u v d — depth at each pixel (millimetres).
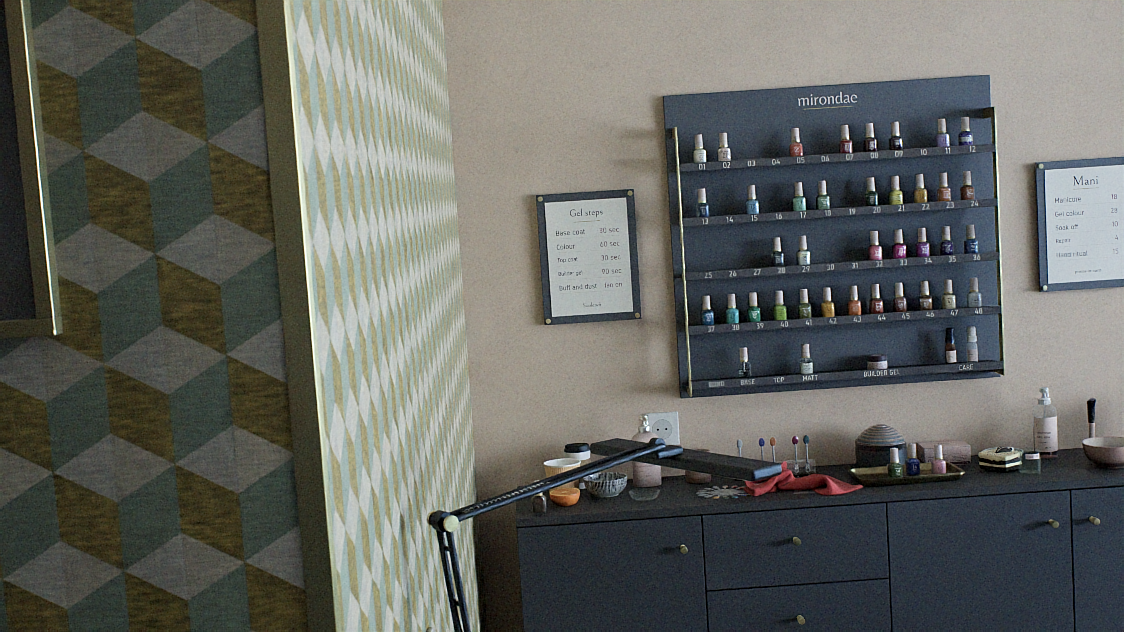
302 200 1137
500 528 3501
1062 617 3194
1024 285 3470
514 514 3498
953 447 3394
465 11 3380
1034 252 3463
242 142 1126
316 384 1145
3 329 1116
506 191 3423
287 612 1163
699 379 3458
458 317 3186
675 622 3177
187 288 1136
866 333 3457
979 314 3376
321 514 1154
